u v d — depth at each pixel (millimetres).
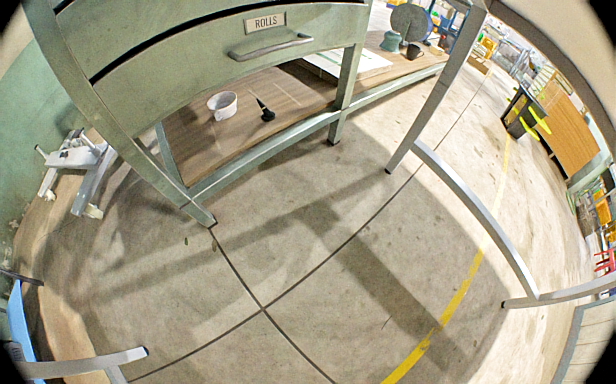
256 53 230
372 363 417
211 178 482
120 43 110
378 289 541
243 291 527
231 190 691
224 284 532
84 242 511
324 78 689
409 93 1084
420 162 795
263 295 525
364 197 698
